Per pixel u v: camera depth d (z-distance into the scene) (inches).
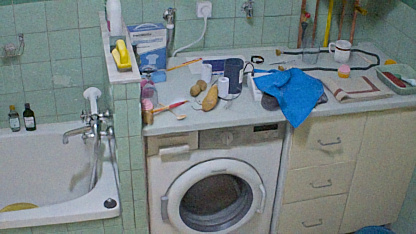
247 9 93.71
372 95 83.96
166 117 76.68
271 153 86.30
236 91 83.69
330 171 89.61
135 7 90.36
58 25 88.02
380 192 96.91
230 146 83.14
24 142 95.39
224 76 83.13
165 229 89.21
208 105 77.50
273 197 92.06
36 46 88.87
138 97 67.62
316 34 103.53
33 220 74.70
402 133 89.85
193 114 77.76
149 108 76.16
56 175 100.04
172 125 74.80
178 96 82.47
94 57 93.33
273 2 97.12
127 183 74.67
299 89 82.07
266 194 86.47
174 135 78.89
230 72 81.81
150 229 88.31
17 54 83.82
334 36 104.94
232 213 92.57
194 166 83.78
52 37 88.88
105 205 77.87
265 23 99.13
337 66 95.51
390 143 90.29
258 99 81.90
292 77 87.76
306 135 83.53
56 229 77.41
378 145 89.64
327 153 87.04
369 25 105.79
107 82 76.72
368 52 101.27
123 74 66.87
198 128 76.07
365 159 90.58
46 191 101.06
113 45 72.05
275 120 79.13
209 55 96.98
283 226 94.00
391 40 99.85
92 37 91.12
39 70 91.50
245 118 77.45
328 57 99.00
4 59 88.28
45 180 100.17
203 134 80.25
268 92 78.93
